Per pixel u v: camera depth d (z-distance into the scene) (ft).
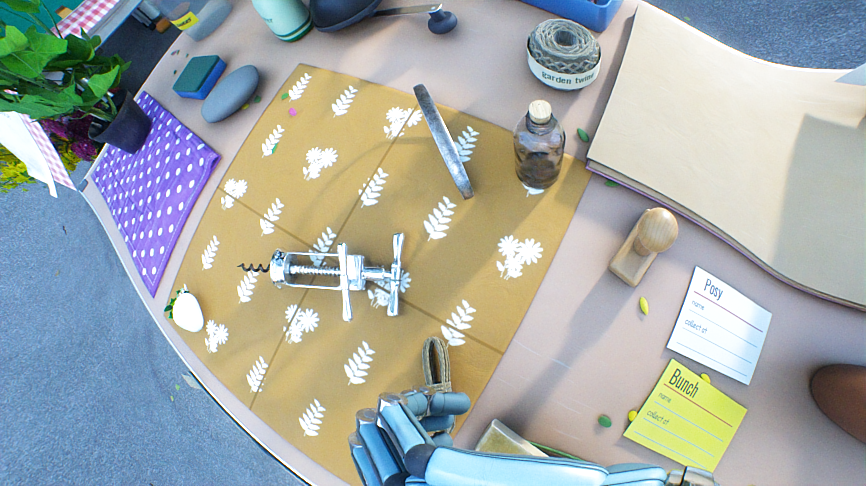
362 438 0.646
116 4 2.483
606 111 1.135
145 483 3.498
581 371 1.015
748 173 0.983
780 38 3.438
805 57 3.314
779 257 0.888
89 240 4.920
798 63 3.310
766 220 0.929
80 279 4.721
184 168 1.478
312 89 1.429
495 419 1.000
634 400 0.958
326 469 1.057
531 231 1.136
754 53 3.452
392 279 1.136
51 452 3.887
